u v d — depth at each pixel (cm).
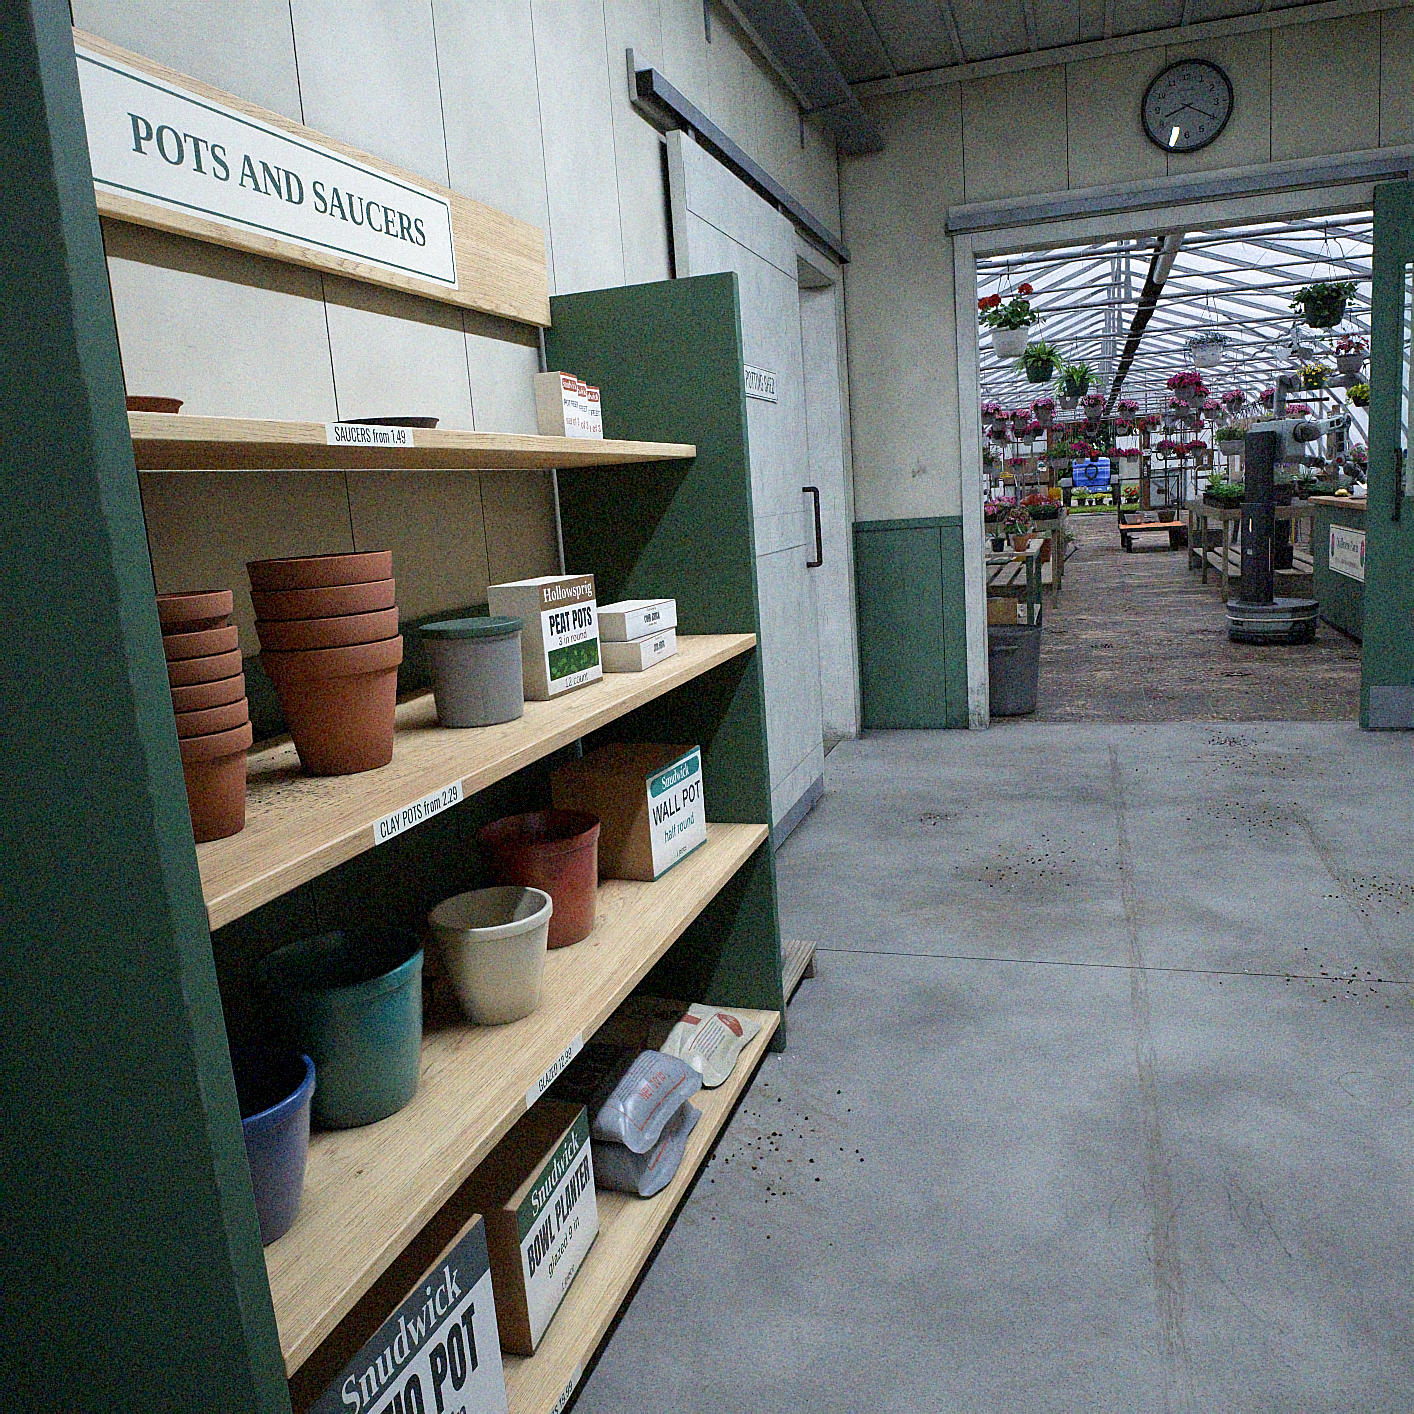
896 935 303.4
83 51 120.0
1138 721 537.7
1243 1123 204.6
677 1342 161.4
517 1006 150.7
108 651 78.6
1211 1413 141.7
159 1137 86.7
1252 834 363.2
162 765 81.0
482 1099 131.8
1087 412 1631.9
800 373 417.3
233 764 102.3
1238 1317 157.6
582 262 251.8
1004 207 495.1
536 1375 143.8
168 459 116.4
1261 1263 168.1
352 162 165.4
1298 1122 203.4
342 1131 126.8
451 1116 128.5
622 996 160.7
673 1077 194.6
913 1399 148.0
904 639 549.7
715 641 218.6
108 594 77.6
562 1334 150.8
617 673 186.4
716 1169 203.2
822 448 519.1
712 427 221.6
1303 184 457.5
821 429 517.5
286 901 157.1
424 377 191.2
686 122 304.1
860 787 455.8
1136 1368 150.1
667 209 303.6
